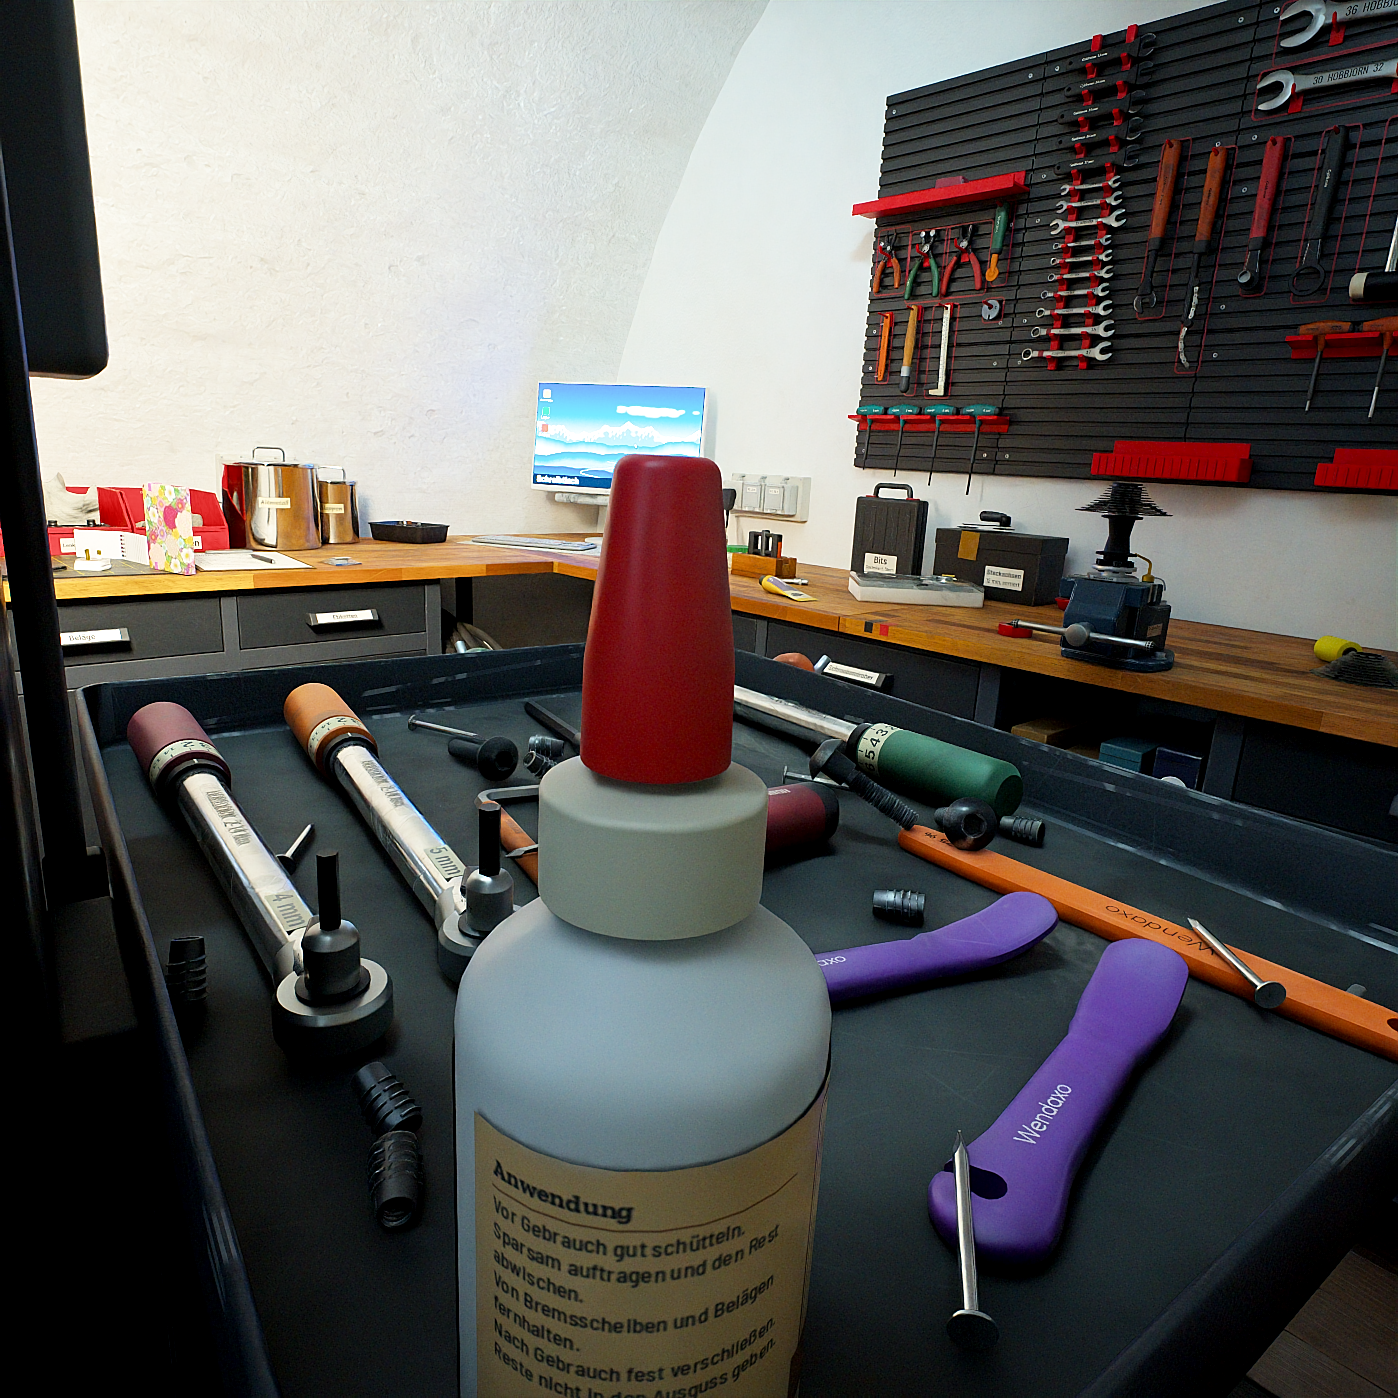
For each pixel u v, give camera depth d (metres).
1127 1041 0.213
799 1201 0.098
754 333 2.728
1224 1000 0.248
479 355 2.796
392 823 0.294
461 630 2.406
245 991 0.228
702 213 2.811
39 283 0.236
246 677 0.421
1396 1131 0.168
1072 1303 0.154
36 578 0.220
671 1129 0.086
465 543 2.696
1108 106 1.899
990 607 1.985
